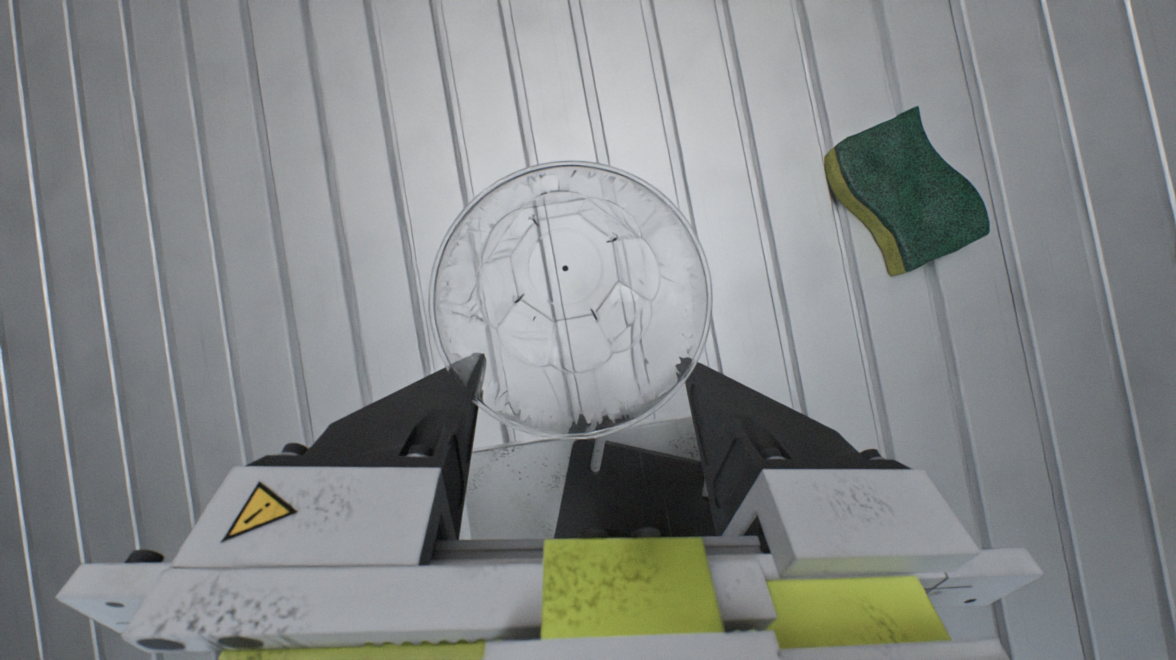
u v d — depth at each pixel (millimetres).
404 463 99
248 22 405
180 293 396
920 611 91
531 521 350
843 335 346
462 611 75
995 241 338
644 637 66
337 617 73
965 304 339
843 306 347
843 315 347
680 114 360
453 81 390
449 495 107
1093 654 329
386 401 123
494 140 374
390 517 87
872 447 343
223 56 397
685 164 359
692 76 360
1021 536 333
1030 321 335
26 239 411
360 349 390
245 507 85
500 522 352
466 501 354
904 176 320
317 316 384
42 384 407
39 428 407
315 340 384
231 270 392
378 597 75
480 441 370
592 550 75
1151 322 327
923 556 93
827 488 102
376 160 382
